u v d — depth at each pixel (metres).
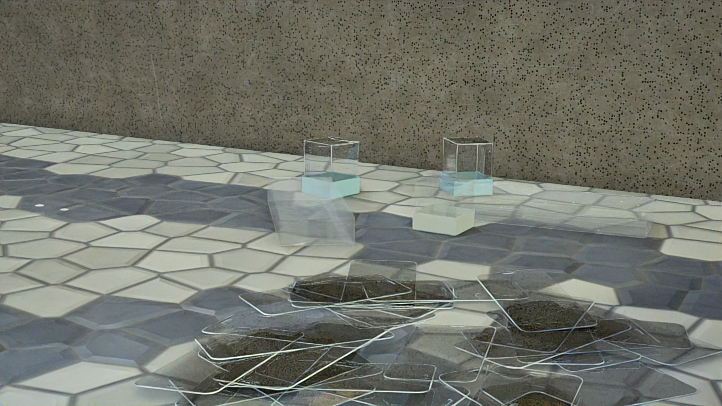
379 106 1.587
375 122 1.595
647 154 1.424
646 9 1.389
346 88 1.606
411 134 1.572
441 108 1.543
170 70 1.743
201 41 1.705
